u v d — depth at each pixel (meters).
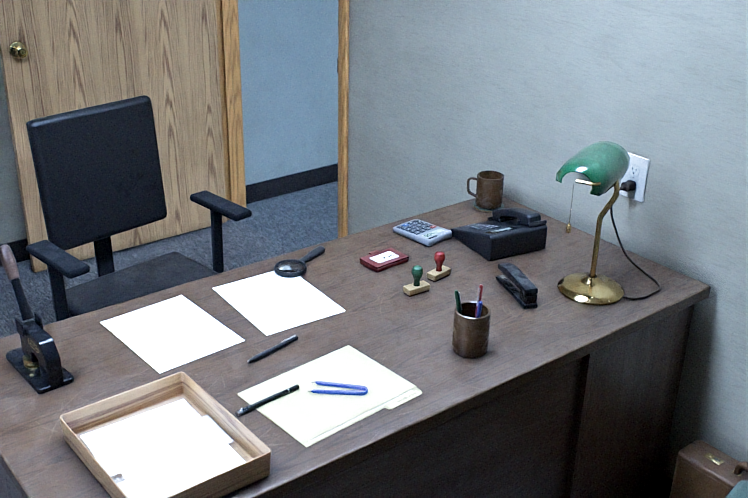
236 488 1.638
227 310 2.233
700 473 2.432
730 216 2.335
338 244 2.584
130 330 2.136
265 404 1.879
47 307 3.767
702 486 2.437
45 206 2.816
